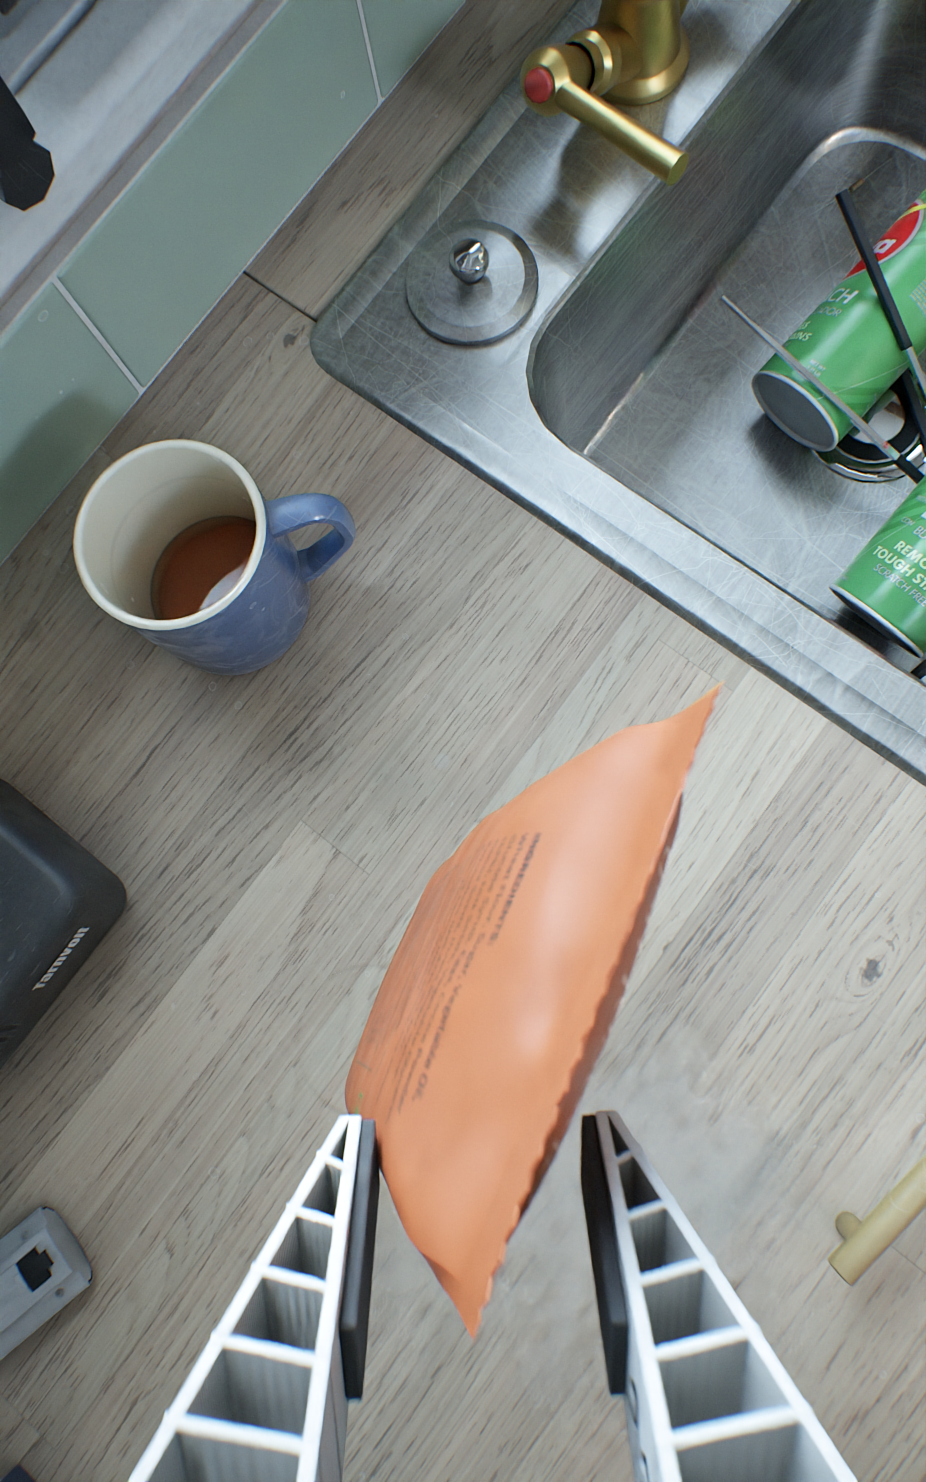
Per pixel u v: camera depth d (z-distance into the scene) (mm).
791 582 674
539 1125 119
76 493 549
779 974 468
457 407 534
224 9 410
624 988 146
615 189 549
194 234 513
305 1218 132
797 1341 439
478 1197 126
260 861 501
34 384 484
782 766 485
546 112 502
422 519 527
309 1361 113
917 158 723
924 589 594
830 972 466
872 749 482
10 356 462
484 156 560
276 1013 487
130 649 529
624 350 658
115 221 465
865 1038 459
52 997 489
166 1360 463
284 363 551
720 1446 104
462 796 498
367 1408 451
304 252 563
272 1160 474
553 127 560
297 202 568
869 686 486
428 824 497
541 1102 123
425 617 517
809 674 488
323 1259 134
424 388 538
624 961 141
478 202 556
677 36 537
